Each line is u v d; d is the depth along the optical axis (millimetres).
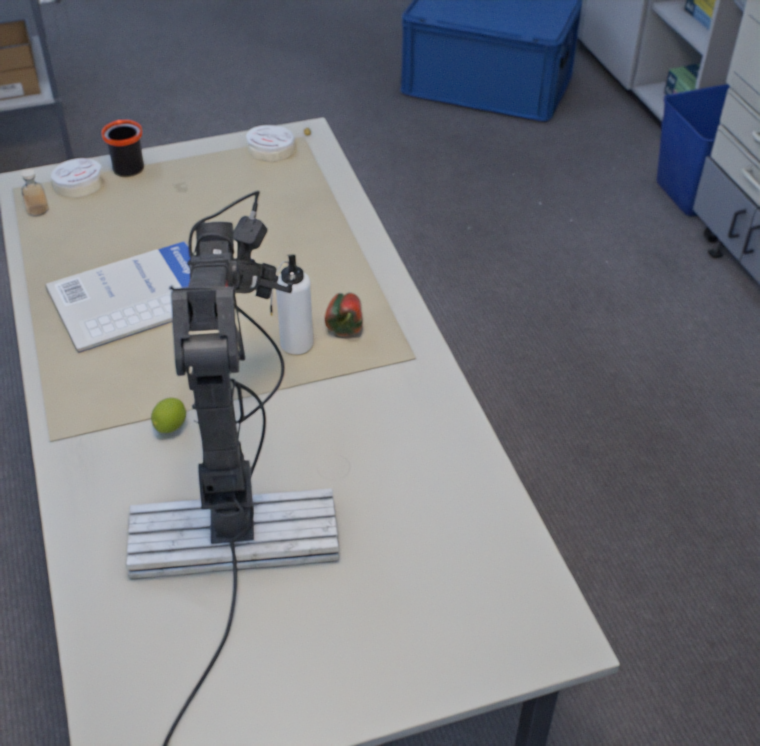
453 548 1772
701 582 2595
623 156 3875
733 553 2654
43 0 3393
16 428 2966
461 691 1591
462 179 3782
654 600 2561
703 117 3659
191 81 4268
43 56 3506
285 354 2095
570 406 3008
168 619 1681
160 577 1736
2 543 2693
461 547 1773
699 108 3629
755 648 2468
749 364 3120
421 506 1834
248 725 1556
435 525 1805
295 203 2443
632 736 2320
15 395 3055
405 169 3828
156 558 1714
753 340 3191
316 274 2265
